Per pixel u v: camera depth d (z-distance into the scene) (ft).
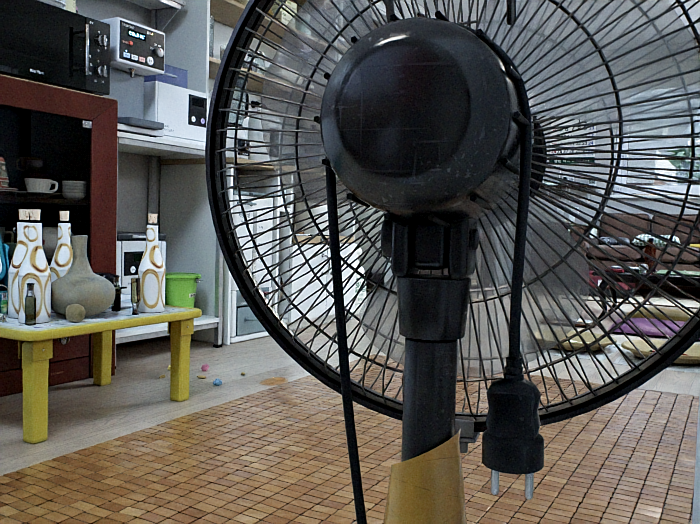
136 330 8.492
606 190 1.774
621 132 1.429
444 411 1.435
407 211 1.212
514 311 1.274
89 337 7.717
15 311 5.963
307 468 5.023
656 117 1.413
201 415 6.310
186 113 9.429
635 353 9.838
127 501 4.343
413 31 1.156
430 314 1.402
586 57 1.438
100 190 7.681
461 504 1.449
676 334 1.541
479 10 18.424
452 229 1.382
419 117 1.135
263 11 1.873
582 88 1.439
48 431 5.774
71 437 5.634
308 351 1.768
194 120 9.540
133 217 10.240
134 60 8.238
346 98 1.176
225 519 4.121
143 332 8.590
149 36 8.420
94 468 4.900
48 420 6.086
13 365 6.921
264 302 1.907
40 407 5.467
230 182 9.905
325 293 12.160
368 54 1.163
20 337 5.288
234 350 9.654
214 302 10.126
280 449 5.426
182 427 5.929
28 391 5.431
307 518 4.167
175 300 9.491
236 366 8.587
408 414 1.454
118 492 4.482
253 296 1.890
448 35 1.148
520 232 1.265
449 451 1.434
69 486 4.558
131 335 8.426
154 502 4.339
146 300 6.552
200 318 9.675
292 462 5.137
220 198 1.913
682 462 5.390
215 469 4.950
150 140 8.510
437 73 1.125
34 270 5.685
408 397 1.453
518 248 1.268
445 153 1.128
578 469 5.162
